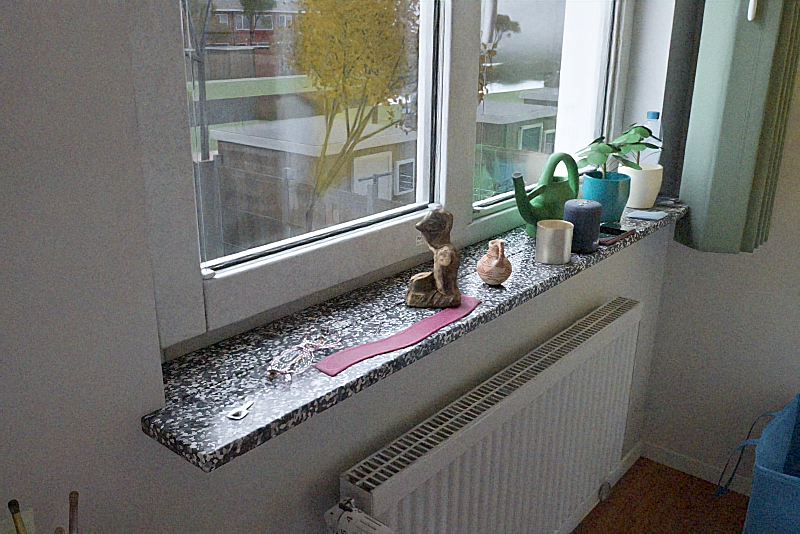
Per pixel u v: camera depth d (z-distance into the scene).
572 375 1.513
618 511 2.072
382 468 1.087
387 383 1.177
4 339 0.679
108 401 0.781
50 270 0.700
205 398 0.856
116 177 0.733
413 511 1.133
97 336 0.754
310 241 1.124
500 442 1.324
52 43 0.655
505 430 1.321
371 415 1.162
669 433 2.270
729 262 2.026
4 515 0.715
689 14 1.880
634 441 2.295
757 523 1.628
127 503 0.828
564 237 1.335
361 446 1.158
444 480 1.182
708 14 1.696
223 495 0.944
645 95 1.888
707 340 2.121
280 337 1.026
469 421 1.220
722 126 1.700
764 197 1.778
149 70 0.823
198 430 0.789
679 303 2.149
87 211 0.716
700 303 2.108
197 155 0.913
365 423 1.154
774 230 1.930
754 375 2.056
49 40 0.653
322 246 1.110
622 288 1.918
